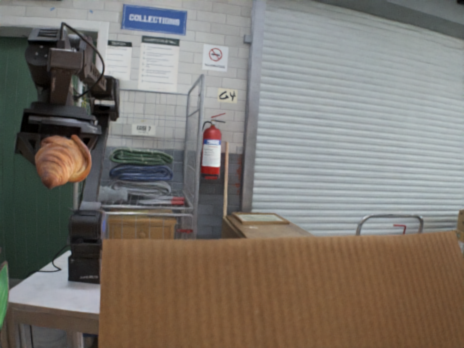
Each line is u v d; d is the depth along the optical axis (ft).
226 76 9.051
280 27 9.095
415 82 10.250
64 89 1.572
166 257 0.740
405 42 10.039
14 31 8.068
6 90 8.508
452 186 10.997
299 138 9.518
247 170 9.120
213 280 0.745
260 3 8.768
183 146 8.965
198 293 0.723
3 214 8.783
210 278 0.745
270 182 9.432
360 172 10.078
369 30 9.727
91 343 6.364
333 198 9.941
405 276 0.888
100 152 3.072
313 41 9.350
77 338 3.464
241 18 8.991
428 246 0.957
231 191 9.384
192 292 0.721
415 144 10.464
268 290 0.767
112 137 8.320
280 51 9.136
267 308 0.748
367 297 0.828
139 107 8.607
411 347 0.798
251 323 0.724
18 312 2.290
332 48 9.482
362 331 0.783
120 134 8.560
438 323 0.849
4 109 8.545
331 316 0.780
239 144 9.311
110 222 6.913
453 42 10.499
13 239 8.905
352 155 9.945
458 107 10.781
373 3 8.777
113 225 6.972
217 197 9.308
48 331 6.748
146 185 7.442
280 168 9.461
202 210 9.245
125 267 0.708
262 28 8.847
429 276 0.910
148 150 8.178
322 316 0.774
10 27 7.727
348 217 10.144
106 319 0.650
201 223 9.272
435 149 10.671
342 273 0.839
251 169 9.143
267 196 9.457
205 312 0.709
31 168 8.867
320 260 0.837
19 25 7.694
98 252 2.792
